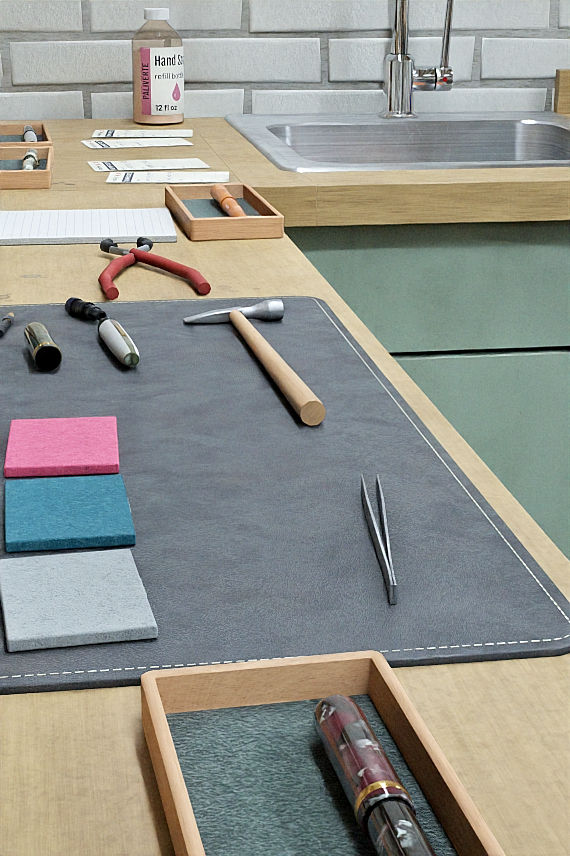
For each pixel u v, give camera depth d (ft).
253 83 6.711
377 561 1.882
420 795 1.354
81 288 3.384
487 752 1.459
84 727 1.502
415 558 1.891
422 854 1.186
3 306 3.173
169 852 1.297
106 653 1.636
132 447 2.298
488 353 5.218
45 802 1.371
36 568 1.814
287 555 1.898
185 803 1.262
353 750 1.335
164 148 5.650
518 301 5.158
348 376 2.677
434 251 5.056
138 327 3.007
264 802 1.341
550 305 5.181
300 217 4.842
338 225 4.870
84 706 1.543
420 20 6.739
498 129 6.533
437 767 1.324
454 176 5.016
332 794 1.355
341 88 6.779
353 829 1.301
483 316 5.154
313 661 1.516
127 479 2.162
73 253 3.760
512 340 5.198
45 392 2.574
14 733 1.490
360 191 4.847
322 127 6.411
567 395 5.286
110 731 1.494
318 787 1.366
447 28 6.513
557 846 1.308
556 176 5.028
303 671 1.516
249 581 1.821
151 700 1.433
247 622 1.712
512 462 5.332
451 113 6.758
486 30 6.803
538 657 1.653
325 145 6.431
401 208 4.885
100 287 3.395
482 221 4.942
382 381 2.648
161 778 1.356
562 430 5.324
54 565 1.823
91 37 6.541
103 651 1.640
